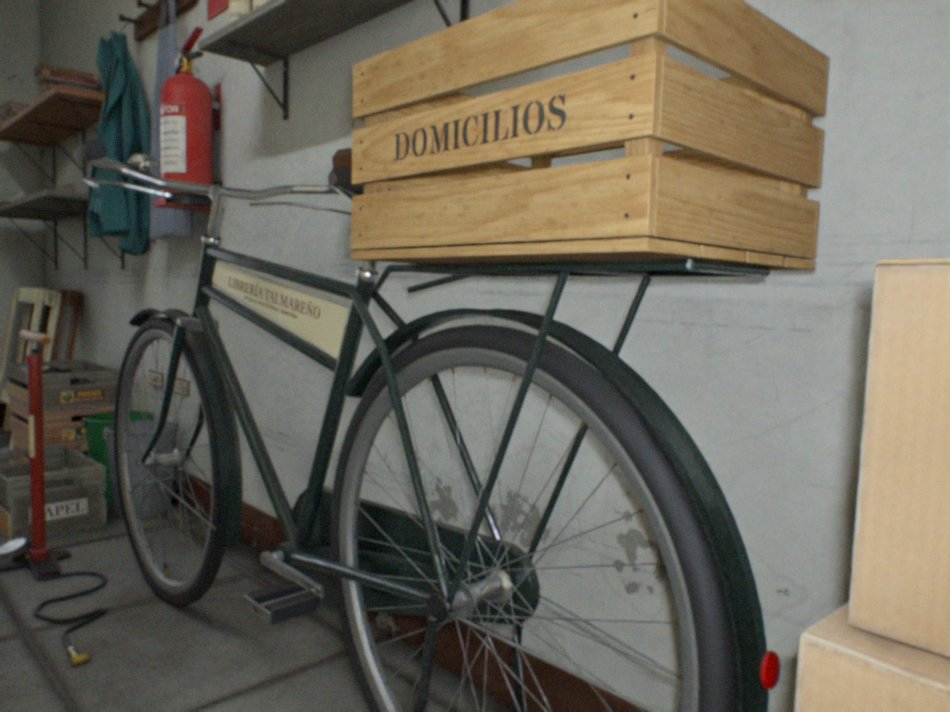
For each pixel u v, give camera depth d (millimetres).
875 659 413
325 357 1227
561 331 871
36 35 3869
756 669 706
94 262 3313
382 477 1698
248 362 2193
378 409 1110
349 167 1029
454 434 1061
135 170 1455
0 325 3864
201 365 1598
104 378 2916
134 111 2684
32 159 3679
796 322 976
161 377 2723
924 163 858
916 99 862
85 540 2235
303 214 1922
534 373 866
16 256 3889
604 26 586
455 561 1071
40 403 2011
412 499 1616
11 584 1896
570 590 1286
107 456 2600
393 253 806
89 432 2603
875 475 436
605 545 1226
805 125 750
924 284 414
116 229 2617
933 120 850
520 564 972
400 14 1585
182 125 2149
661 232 577
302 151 1914
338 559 1239
